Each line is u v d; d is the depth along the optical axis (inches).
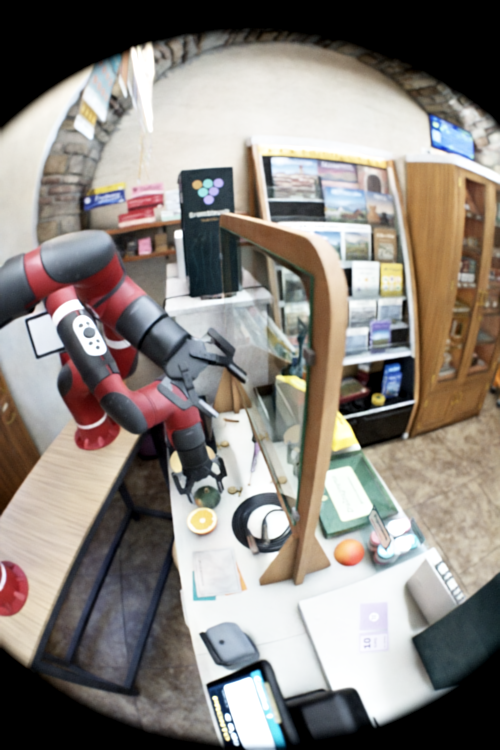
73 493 38.36
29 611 22.53
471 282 74.06
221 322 42.76
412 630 18.76
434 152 76.09
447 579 20.22
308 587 25.24
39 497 37.08
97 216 70.03
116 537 65.47
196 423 29.94
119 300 19.12
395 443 96.48
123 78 11.72
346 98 63.17
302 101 62.85
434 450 92.09
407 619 19.80
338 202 73.60
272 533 30.62
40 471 41.29
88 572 61.43
